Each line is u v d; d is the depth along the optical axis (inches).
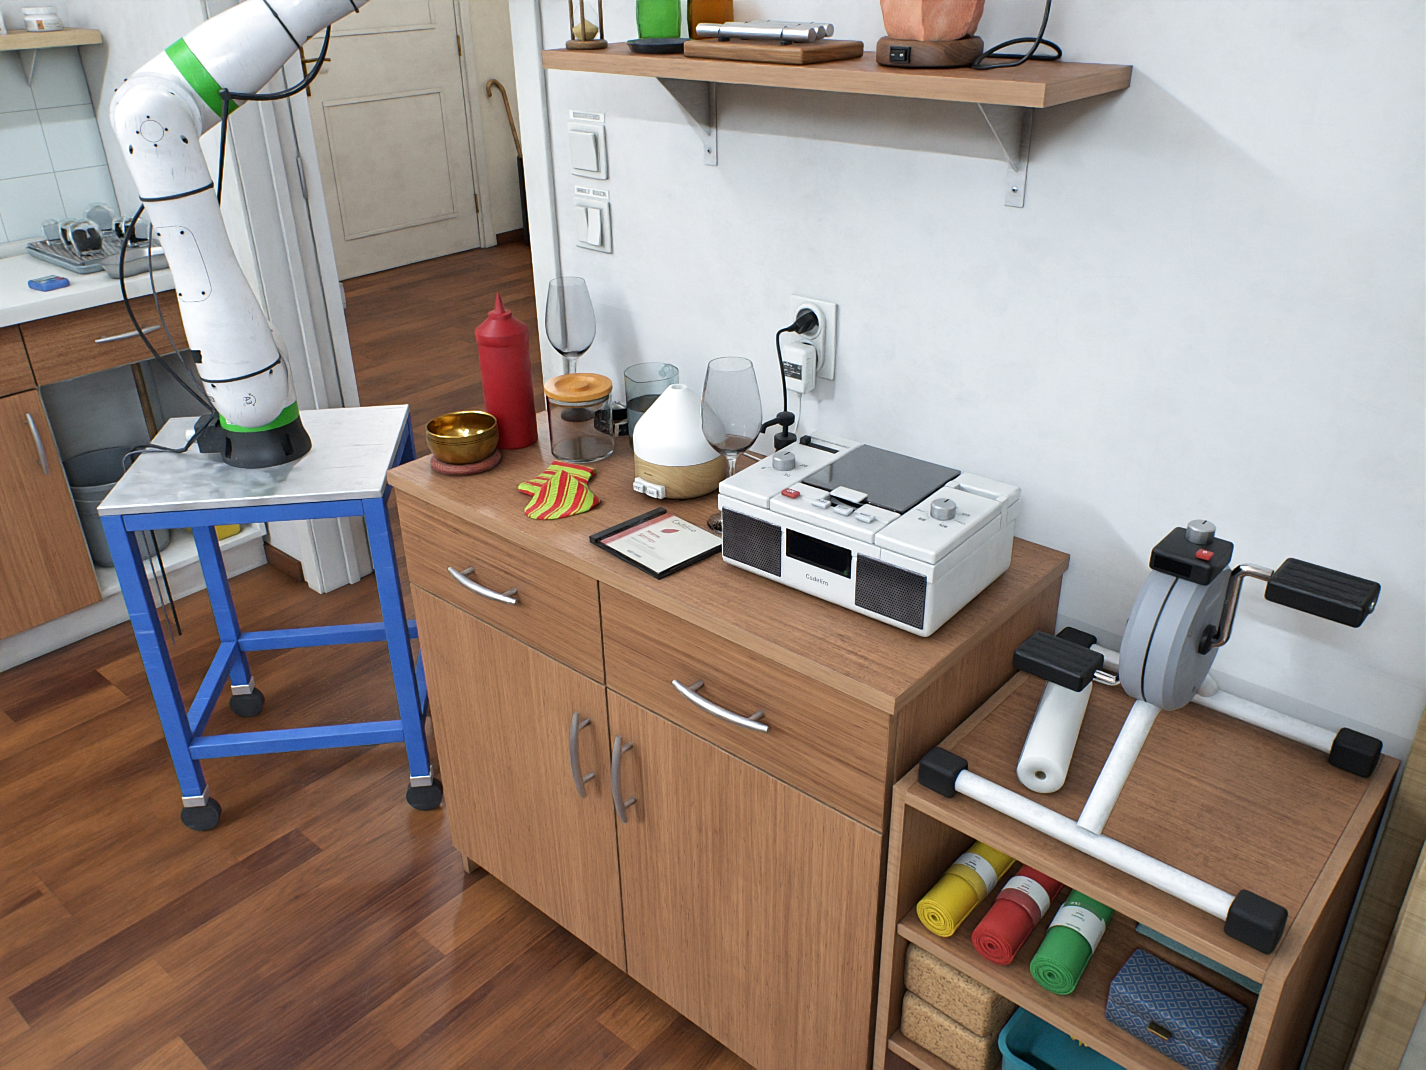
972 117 53.32
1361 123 43.14
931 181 55.92
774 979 60.69
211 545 92.37
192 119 66.43
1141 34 47.14
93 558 115.75
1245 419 50.02
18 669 107.91
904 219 57.69
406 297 218.59
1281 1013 42.60
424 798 88.75
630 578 56.20
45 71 110.33
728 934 62.07
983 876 53.01
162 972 75.72
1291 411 48.61
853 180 58.85
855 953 55.25
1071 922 50.14
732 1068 68.54
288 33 70.10
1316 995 53.37
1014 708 54.09
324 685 104.69
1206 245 48.46
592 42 58.76
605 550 58.75
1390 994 44.54
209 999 73.71
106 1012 72.95
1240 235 47.42
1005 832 46.66
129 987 74.67
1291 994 43.41
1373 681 50.45
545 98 71.29
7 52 107.52
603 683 61.32
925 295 58.48
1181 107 47.14
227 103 69.75
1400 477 46.71
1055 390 55.57
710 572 56.59
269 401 71.75
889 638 51.01
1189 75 46.50
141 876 83.58
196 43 68.72
